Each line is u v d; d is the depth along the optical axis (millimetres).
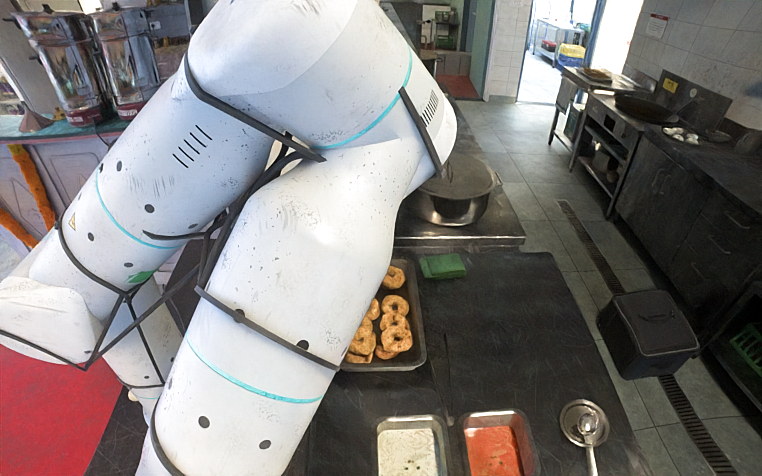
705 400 1675
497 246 1358
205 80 193
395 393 855
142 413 627
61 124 1513
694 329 2040
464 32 6540
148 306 476
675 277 2100
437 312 1044
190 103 217
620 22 4176
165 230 275
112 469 541
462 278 1145
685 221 2012
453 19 6480
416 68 240
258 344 208
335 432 777
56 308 303
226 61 176
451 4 7146
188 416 208
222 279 221
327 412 813
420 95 245
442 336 982
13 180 1747
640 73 3153
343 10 178
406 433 818
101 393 1654
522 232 1355
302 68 185
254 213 223
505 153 3736
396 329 925
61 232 283
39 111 4050
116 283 307
